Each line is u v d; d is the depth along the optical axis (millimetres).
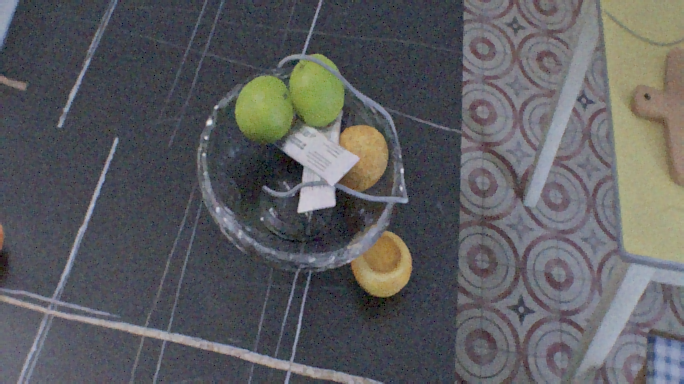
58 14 1304
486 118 2545
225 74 1280
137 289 1099
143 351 1059
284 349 1082
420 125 1273
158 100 1245
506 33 2721
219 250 1139
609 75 1593
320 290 1127
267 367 1068
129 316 1079
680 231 1439
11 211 1131
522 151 2502
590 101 2625
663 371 1671
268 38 1322
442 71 1328
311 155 1119
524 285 2288
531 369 2172
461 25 1380
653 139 1530
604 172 2499
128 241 1130
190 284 1111
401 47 1343
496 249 2332
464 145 2488
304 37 1331
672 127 1519
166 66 1276
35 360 1036
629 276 1529
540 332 2225
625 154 1506
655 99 1547
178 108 1241
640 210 1451
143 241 1133
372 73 1311
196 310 1094
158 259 1122
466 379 2142
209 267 1125
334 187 1102
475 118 2540
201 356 1065
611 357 2211
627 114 1551
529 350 2197
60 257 1107
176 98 1250
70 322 1066
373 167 1136
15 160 1170
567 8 2810
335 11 1364
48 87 1235
